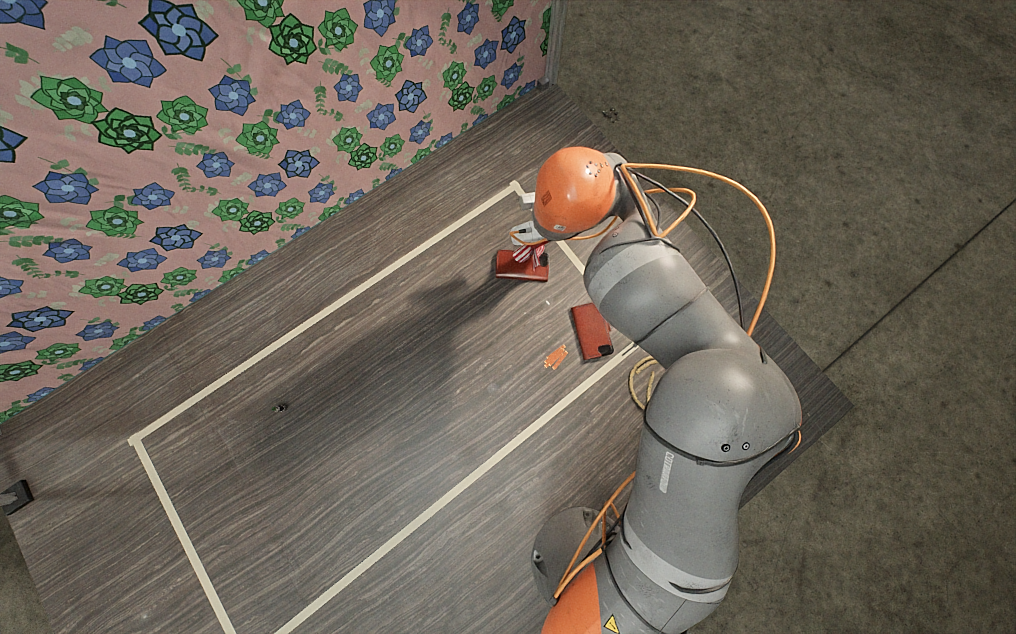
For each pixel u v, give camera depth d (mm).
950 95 2081
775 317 1802
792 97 2082
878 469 1648
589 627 468
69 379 973
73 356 922
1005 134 2024
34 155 573
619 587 460
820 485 1634
